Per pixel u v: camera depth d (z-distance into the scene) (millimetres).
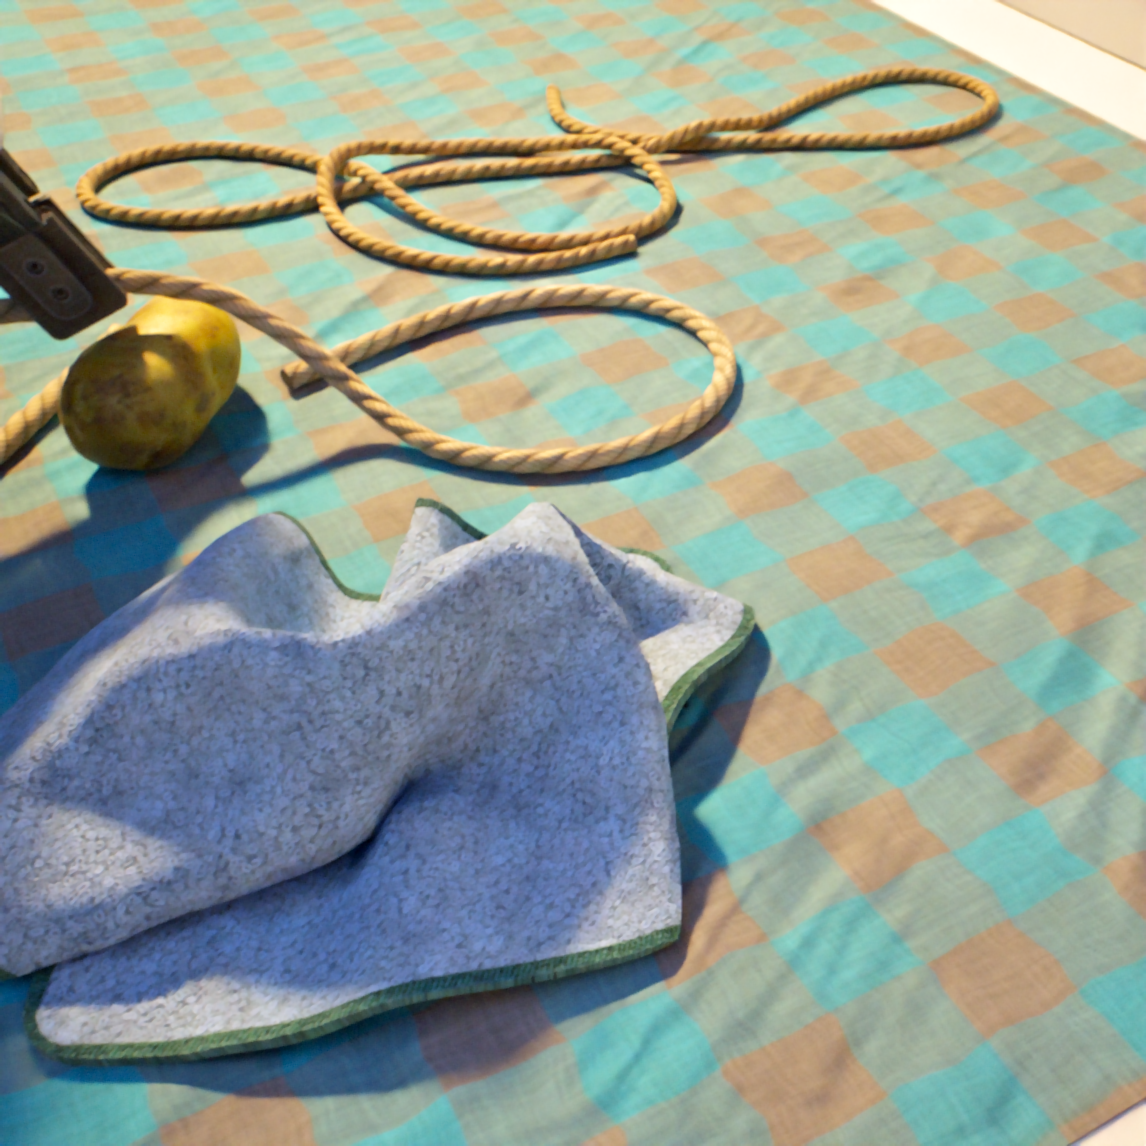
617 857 425
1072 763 477
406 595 412
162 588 489
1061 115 905
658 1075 386
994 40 1008
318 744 406
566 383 654
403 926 401
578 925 411
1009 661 515
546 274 733
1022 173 838
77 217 768
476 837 429
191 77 920
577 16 1025
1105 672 511
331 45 970
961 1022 400
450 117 883
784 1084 385
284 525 514
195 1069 387
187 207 781
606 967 413
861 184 823
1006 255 759
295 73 930
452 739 450
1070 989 409
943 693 502
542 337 685
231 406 634
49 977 403
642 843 427
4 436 596
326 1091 382
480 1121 376
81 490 584
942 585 548
